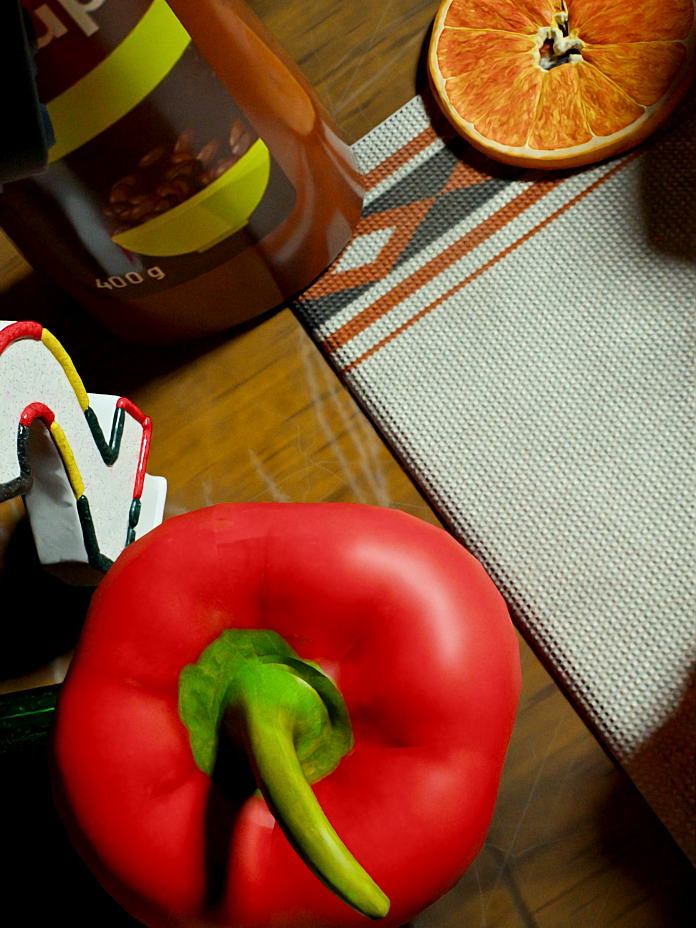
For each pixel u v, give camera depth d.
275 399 0.355
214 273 0.342
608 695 0.304
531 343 0.338
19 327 0.296
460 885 0.301
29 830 0.335
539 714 0.308
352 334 0.353
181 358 0.367
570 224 0.346
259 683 0.258
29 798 0.338
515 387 0.335
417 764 0.252
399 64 0.378
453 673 0.252
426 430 0.338
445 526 0.330
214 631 0.263
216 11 0.299
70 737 0.262
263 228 0.336
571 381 0.332
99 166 0.304
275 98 0.319
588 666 0.308
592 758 0.302
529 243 0.347
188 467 0.356
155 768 0.261
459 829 0.251
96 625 0.266
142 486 0.341
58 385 0.311
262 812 0.258
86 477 0.321
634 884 0.291
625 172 0.346
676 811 0.292
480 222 0.353
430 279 0.352
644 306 0.333
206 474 0.353
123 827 0.259
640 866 0.292
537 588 0.317
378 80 0.378
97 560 0.322
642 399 0.325
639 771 0.297
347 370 0.350
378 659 0.256
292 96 0.325
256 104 0.315
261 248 0.341
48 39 0.274
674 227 0.337
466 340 0.343
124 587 0.265
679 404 0.322
